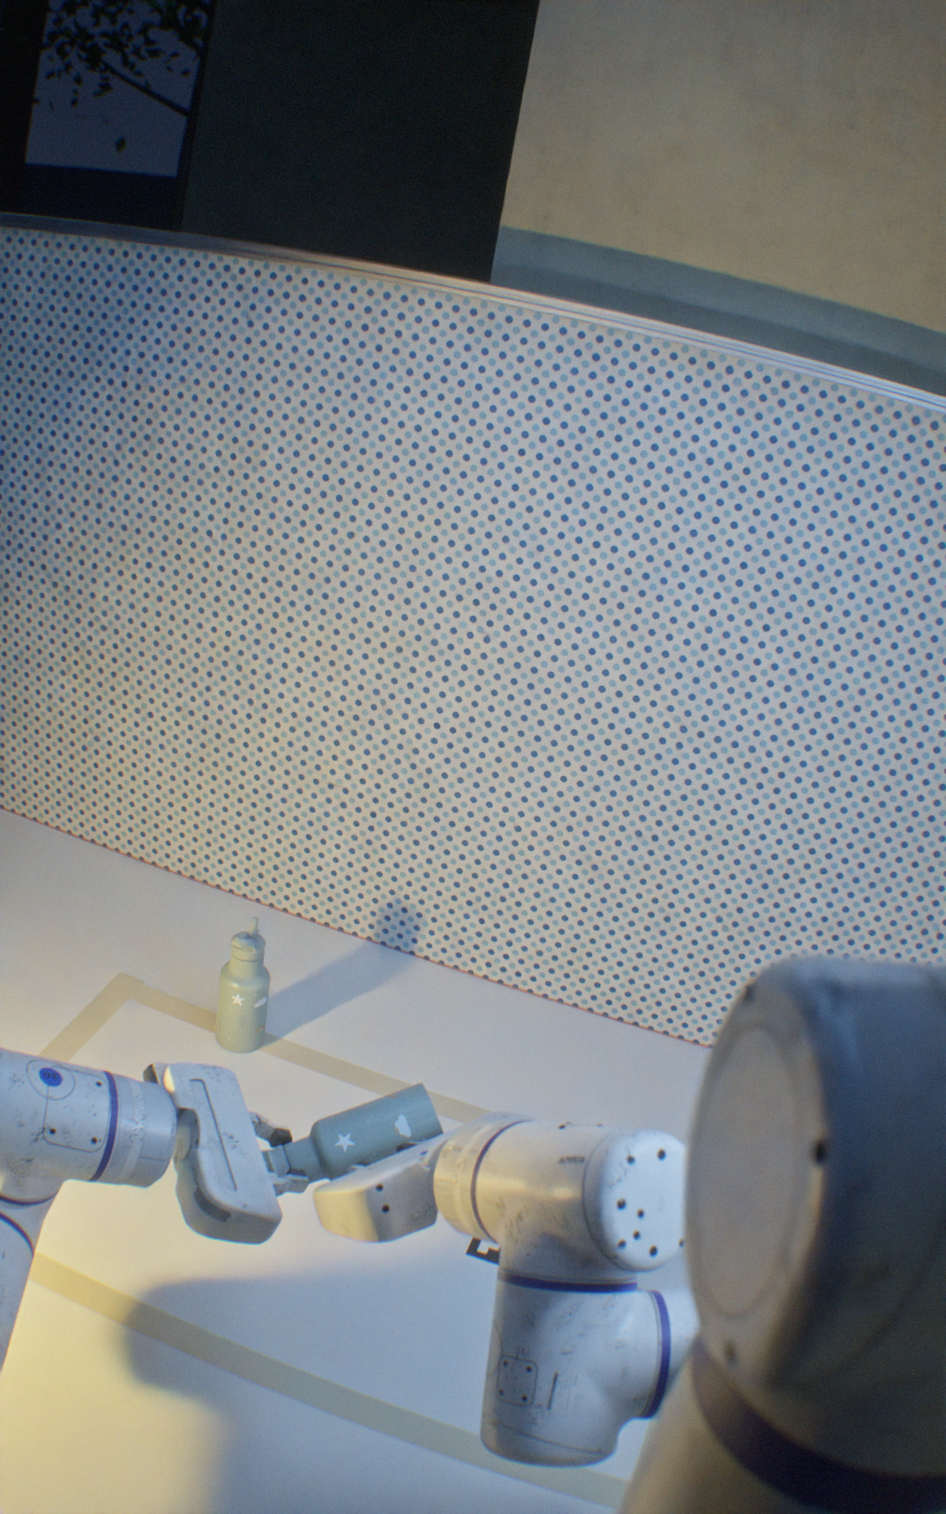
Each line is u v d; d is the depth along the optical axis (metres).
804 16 1.379
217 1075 1.169
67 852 1.991
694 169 1.497
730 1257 0.353
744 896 1.707
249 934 1.609
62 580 1.873
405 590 1.707
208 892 1.965
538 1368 0.796
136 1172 1.021
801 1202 0.311
